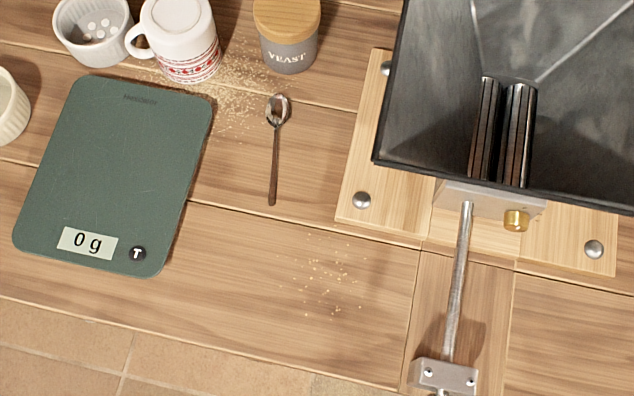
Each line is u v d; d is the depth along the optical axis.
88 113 0.656
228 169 0.652
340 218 0.615
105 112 0.657
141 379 1.389
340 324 0.593
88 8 0.708
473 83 0.573
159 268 0.595
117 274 0.612
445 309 0.599
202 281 0.609
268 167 0.653
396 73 0.398
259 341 0.588
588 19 0.538
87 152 0.640
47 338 1.419
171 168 0.633
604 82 0.517
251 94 0.685
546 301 0.601
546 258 0.598
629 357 0.581
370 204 0.619
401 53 0.405
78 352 1.407
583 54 0.553
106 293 0.605
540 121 0.574
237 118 0.674
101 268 0.596
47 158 0.638
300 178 0.648
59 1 0.731
